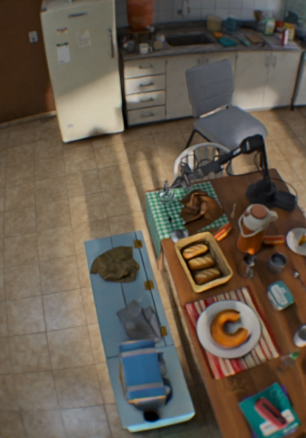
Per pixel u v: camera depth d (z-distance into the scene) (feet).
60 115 10.836
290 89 12.250
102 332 6.476
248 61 11.021
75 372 7.391
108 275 7.137
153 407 5.237
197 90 9.898
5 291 8.639
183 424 6.621
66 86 10.112
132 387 4.770
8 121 12.702
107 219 10.036
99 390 7.138
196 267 5.989
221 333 5.158
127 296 6.939
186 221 6.592
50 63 9.382
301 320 5.446
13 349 7.668
